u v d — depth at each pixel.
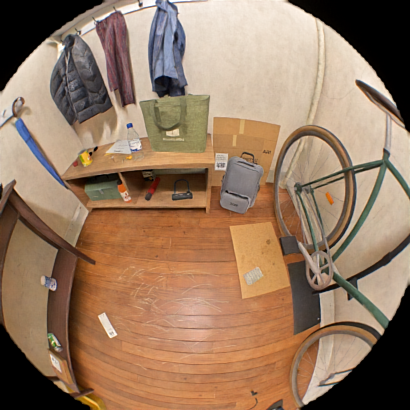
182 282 0.763
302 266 0.750
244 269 0.792
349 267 0.419
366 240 0.325
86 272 0.760
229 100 0.733
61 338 0.275
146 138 0.900
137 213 1.073
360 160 0.351
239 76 0.584
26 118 0.252
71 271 0.574
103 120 0.800
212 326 0.596
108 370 0.318
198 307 0.670
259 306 0.644
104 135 0.908
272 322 0.566
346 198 0.311
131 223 1.017
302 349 0.299
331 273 0.325
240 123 0.854
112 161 0.746
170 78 0.578
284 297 0.651
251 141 0.937
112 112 0.762
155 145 0.730
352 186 0.273
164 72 0.479
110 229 0.985
